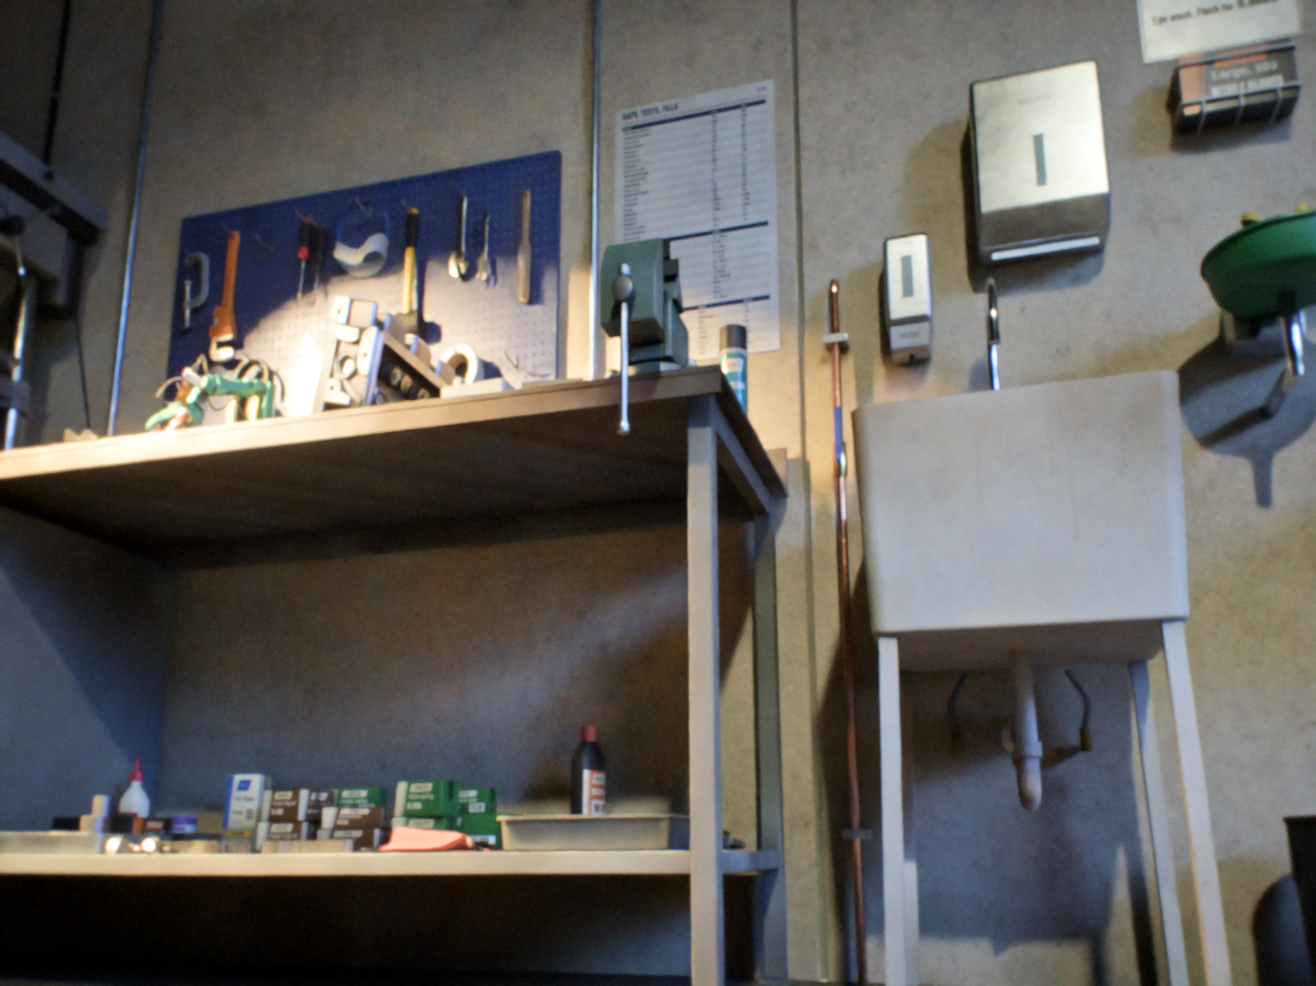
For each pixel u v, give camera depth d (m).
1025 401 1.884
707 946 1.746
